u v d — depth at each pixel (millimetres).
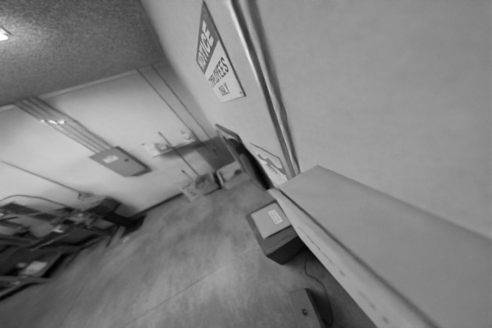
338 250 162
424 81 104
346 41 127
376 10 101
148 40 1164
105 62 1261
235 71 350
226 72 387
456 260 127
